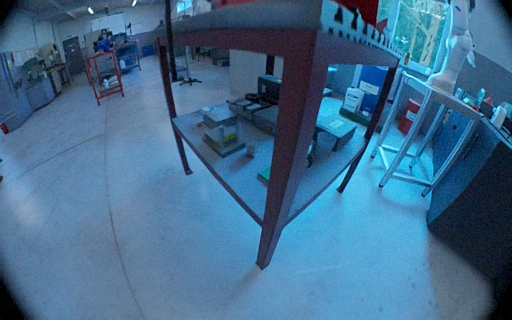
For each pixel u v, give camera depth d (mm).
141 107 1934
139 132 1466
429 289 460
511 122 508
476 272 399
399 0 1346
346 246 738
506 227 259
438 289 439
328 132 672
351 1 225
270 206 362
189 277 601
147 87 2631
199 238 758
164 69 698
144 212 829
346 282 593
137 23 6235
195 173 1101
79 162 1072
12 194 605
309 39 156
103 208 795
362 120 1780
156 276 576
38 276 327
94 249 590
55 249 495
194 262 660
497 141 310
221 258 690
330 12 134
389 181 1102
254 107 838
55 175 909
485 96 908
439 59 1335
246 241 766
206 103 2009
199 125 787
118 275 531
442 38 1170
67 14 2924
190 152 1268
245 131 780
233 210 903
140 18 6177
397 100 984
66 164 1030
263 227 439
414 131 756
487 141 393
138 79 3187
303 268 663
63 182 875
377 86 1662
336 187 1057
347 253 707
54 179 875
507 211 265
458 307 304
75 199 792
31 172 862
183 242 730
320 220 867
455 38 460
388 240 737
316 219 872
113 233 691
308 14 137
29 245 419
